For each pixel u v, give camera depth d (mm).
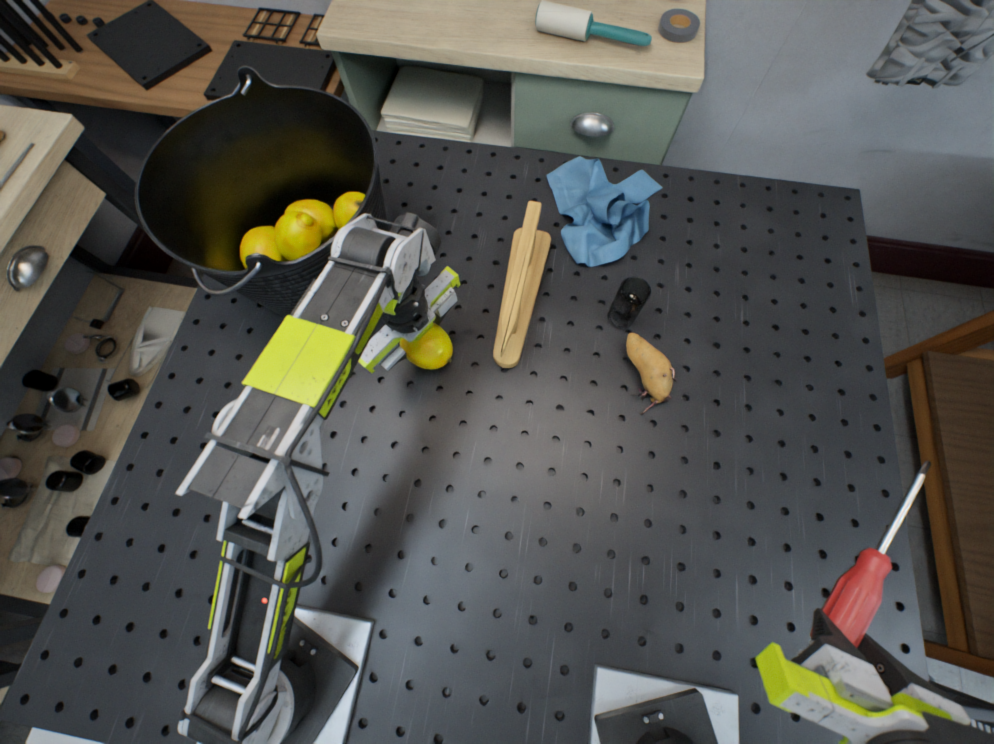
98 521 651
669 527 641
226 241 726
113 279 1447
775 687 297
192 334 756
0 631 922
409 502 656
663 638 592
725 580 616
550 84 914
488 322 759
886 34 998
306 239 701
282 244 703
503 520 646
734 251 804
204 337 754
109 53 1113
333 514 651
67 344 1345
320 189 805
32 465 1237
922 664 579
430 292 610
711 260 798
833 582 614
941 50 798
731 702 553
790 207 837
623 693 558
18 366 1311
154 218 588
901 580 614
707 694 556
